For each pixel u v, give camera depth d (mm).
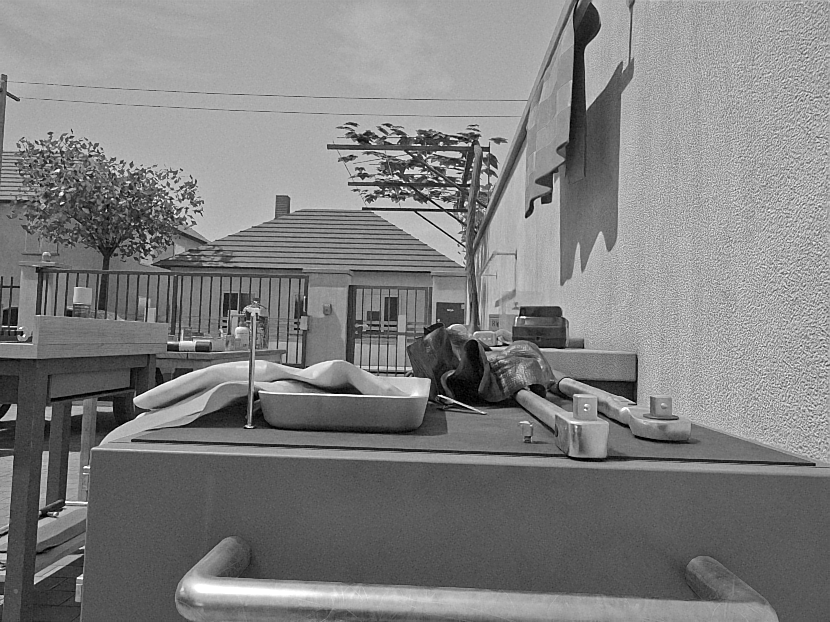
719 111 700
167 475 345
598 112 1242
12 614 1547
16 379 1714
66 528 1926
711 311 708
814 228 517
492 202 3423
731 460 354
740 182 647
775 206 578
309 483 341
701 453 374
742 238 640
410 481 339
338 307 6643
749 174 629
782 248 565
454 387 669
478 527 336
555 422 387
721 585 296
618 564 332
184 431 403
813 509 330
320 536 339
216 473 344
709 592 301
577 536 334
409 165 4629
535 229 2017
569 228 1491
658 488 334
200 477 344
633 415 437
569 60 1092
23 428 1577
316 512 340
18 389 1585
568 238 1499
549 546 334
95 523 344
